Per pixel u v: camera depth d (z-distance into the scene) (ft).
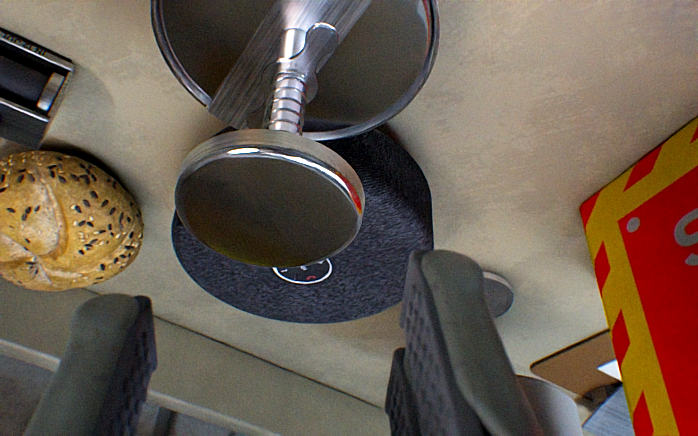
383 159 1.074
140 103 1.190
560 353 1.778
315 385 1.962
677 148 1.170
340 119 1.001
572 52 1.074
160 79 1.148
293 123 0.759
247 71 0.928
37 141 1.063
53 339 1.530
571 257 1.478
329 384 1.993
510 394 0.328
